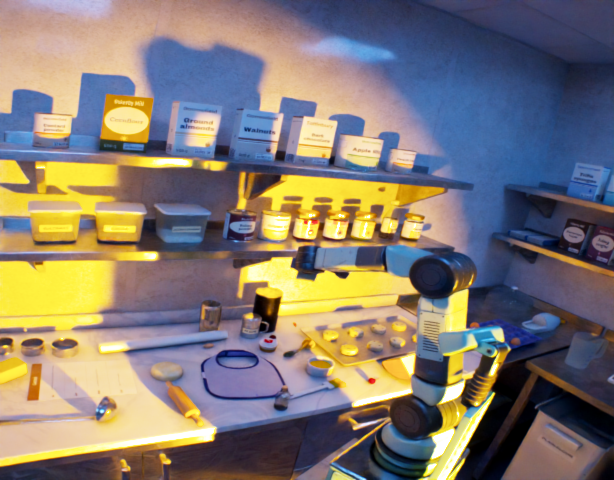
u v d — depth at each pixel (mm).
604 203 1944
